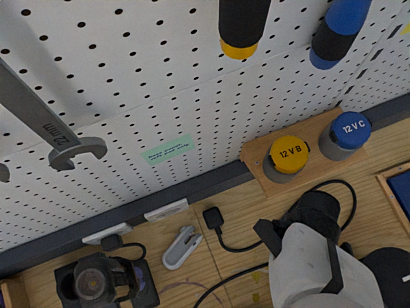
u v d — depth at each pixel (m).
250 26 0.240
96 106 0.347
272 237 0.384
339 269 0.330
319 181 0.815
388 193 0.790
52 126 0.271
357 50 0.460
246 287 0.757
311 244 0.364
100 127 0.388
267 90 0.468
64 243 0.697
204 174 0.726
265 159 0.594
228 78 0.397
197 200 0.797
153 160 0.546
